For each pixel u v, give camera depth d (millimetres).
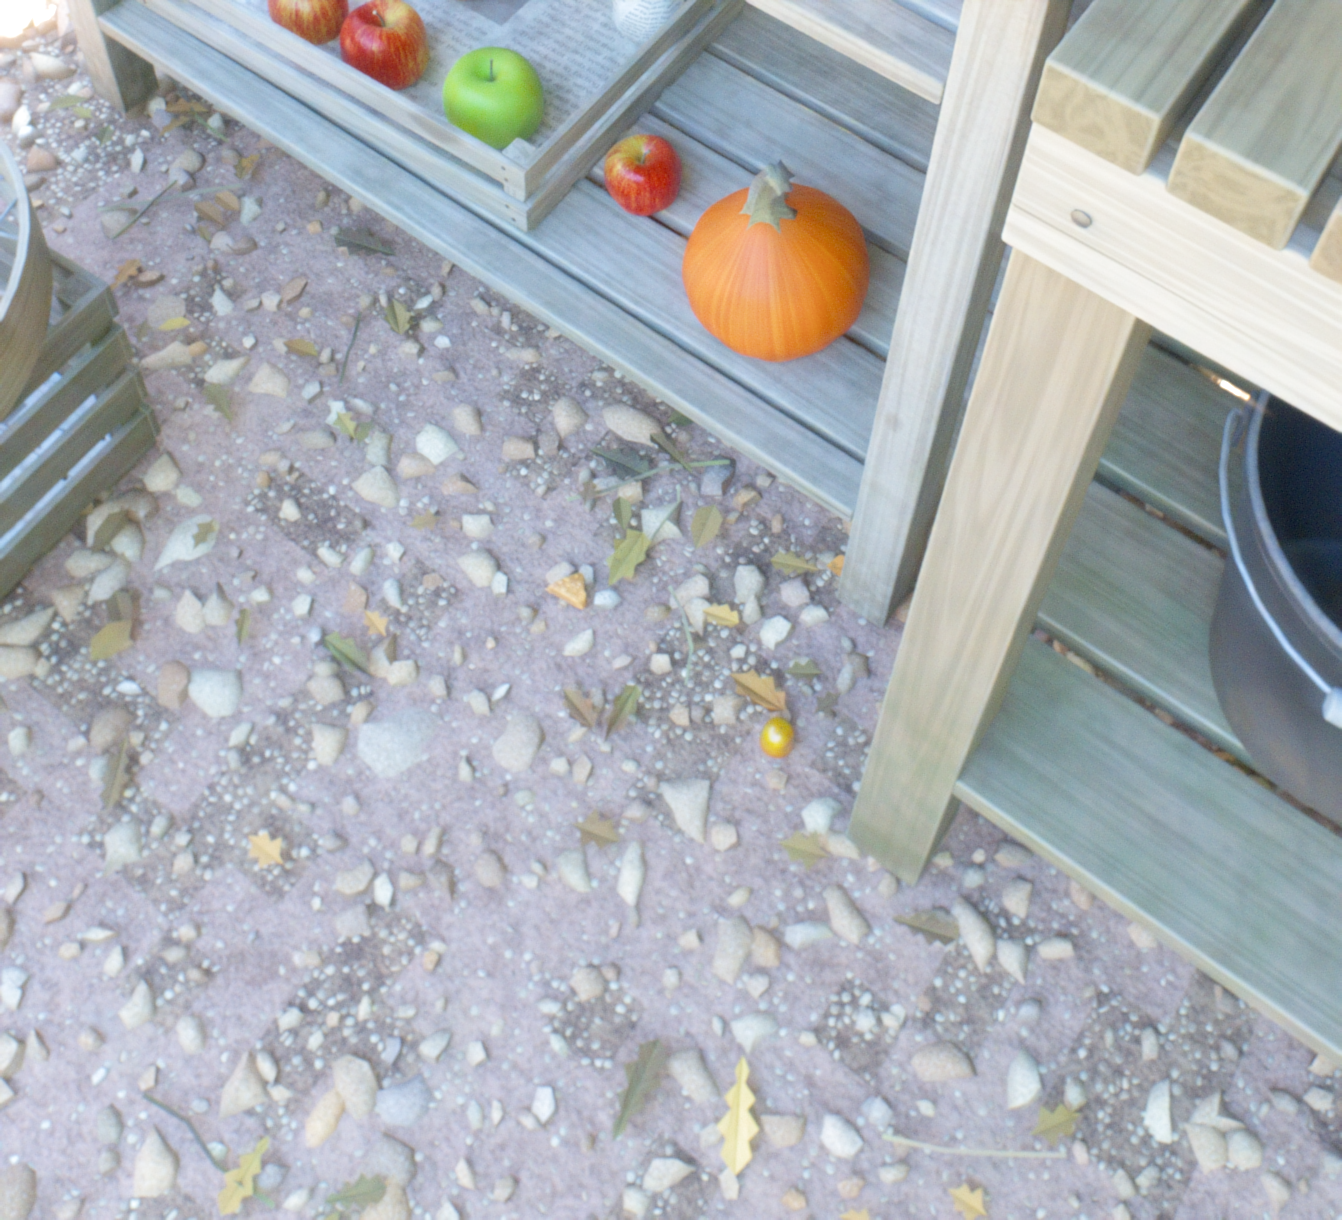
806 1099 1123
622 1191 1081
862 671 1326
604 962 1173
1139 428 1268
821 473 1289
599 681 1312
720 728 1294
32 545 1324
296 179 1636
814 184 1489
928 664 999
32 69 1714
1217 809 1075
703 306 1320
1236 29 660
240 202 1613
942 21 971
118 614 1312
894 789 1133
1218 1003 1179
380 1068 1120
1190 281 645
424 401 1476
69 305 1259
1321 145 595
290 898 1189
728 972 1169
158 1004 1137
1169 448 1258
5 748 1247
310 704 1285
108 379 1321
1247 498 974
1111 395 772
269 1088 1108
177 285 1541
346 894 1188
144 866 1197
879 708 1308
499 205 1420
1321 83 616
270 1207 1056
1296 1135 1129
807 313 1298
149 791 1233
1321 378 634
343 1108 1101
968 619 940
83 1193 1061
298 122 1497
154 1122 1090
